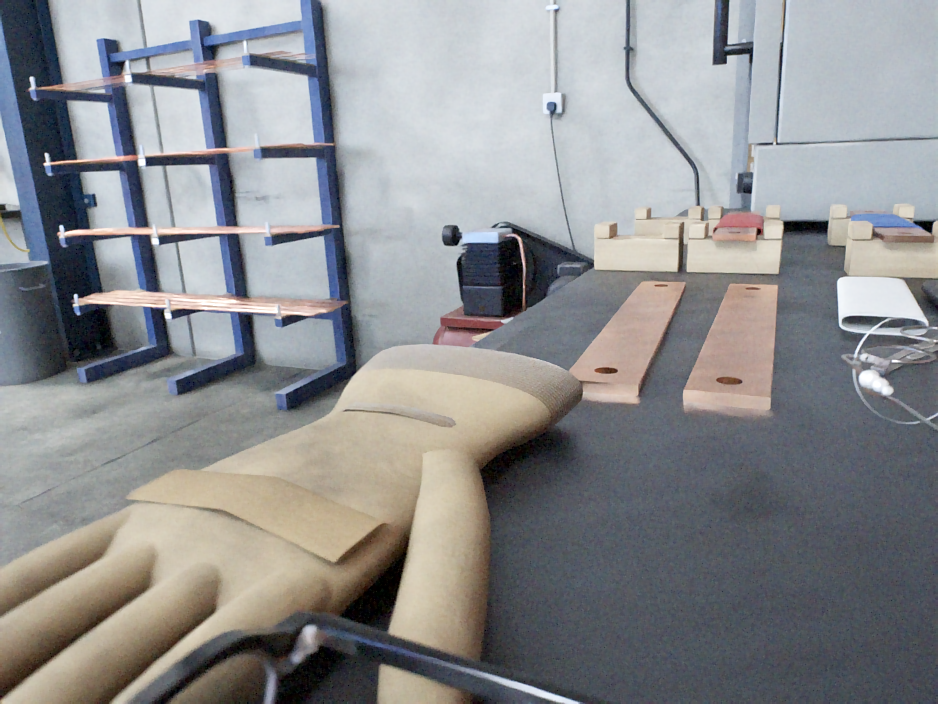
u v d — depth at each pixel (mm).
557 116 2672
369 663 161
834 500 226
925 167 905
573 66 2594
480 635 152
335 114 3084
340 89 3038
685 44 2412
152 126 3563
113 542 181
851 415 297
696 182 2445
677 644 162
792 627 166
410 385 285
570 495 238
